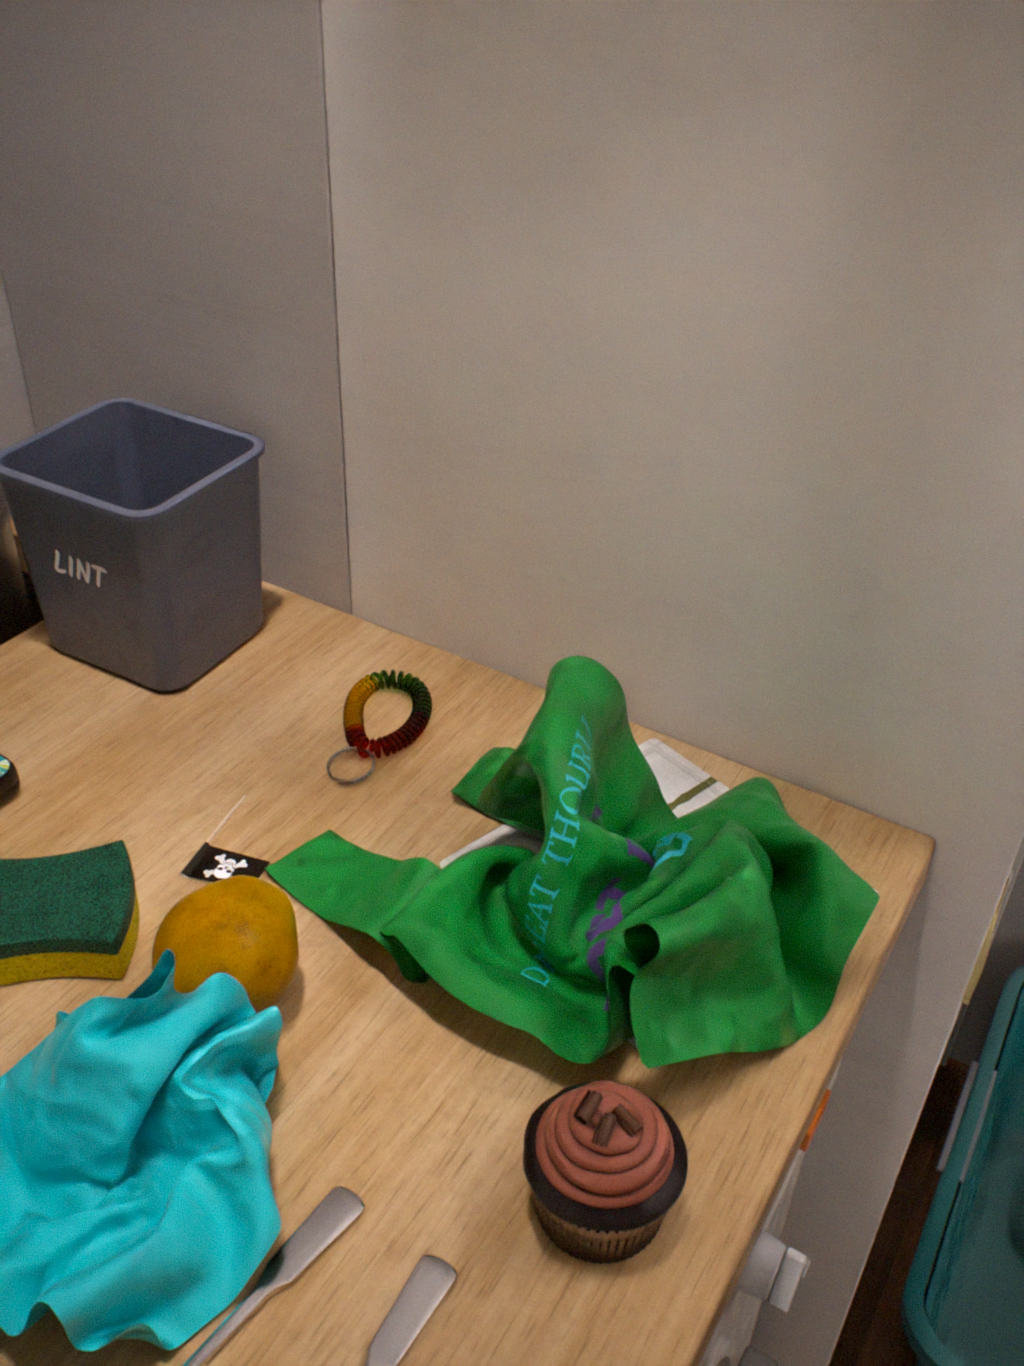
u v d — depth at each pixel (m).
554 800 0.599
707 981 0.562
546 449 0.723
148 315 0.834
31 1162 0.510
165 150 0.757
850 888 0.606
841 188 0.568
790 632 0.700
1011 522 0.605
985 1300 1.428
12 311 0.902
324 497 0.835
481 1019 0.604
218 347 0.816
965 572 0.629
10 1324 0.465
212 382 0.835
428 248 0.696
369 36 0.650
